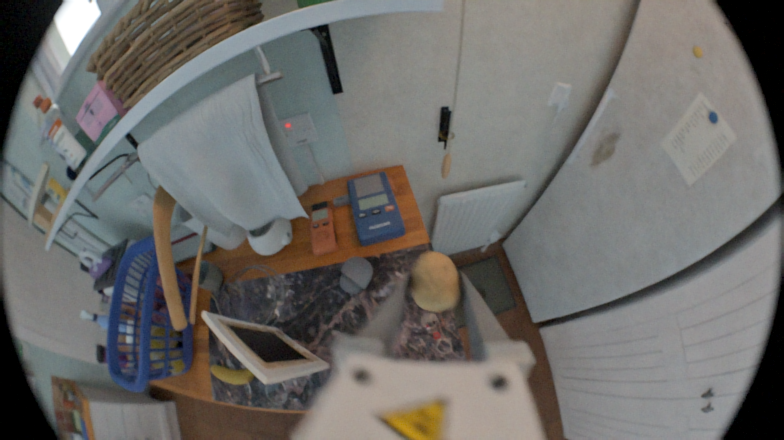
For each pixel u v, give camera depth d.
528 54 0.364
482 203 0.830
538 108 0.521
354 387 0.053
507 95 0.477
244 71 0.301
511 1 0.249
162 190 0.232
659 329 0.293
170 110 0.283
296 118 0.427
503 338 0.080
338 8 0.128
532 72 0.411
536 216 0.968
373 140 0.550
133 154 0.156
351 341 0.083
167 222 0.239
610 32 0.242
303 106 0.417
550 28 0.290
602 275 0.567
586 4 0.199
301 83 0.368
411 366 0.061
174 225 0.588
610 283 0.525
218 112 0.170
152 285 0.285
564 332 0.855
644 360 0.325
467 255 1.425
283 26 0.129
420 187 0.769
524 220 1.083
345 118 0.473
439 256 0.163
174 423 0.682
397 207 0.514
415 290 0.162
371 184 0.555
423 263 0.162
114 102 0.122
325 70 0.359
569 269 0.766
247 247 0.538
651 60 0.169
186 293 0.422
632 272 0.421
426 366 0.060
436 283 0.150
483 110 0.518
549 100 0.492
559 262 0.834
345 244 0.523
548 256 0.915
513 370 0.052
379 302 0.444
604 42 0.279
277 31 0.131
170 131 0.159
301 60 0.325
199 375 0.341
